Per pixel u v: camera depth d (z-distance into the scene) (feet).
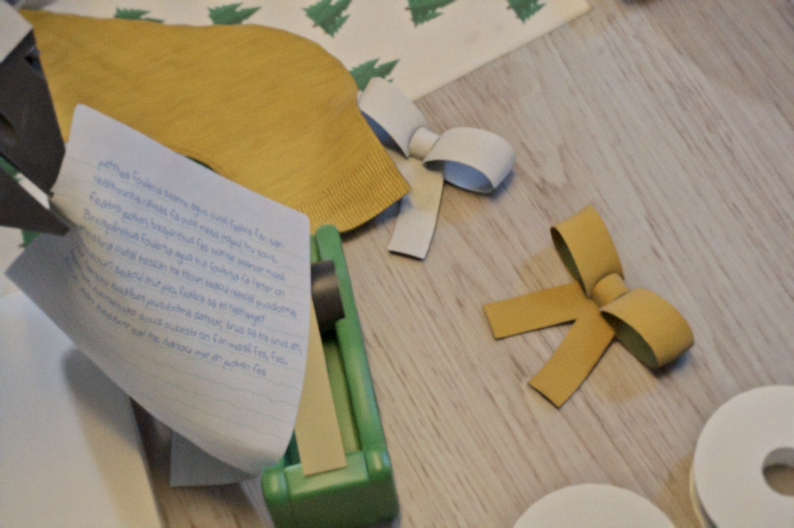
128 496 2.385
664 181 2.673
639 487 2.420
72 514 2.378
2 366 2.503
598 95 2.764
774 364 2.501
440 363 2.541
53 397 2.472
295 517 2.327
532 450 2.460
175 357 2.183
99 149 2.040
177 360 2.186
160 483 2.477
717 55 2.787
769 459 2.396
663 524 2.318
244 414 2.256
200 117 2.788
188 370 2.198
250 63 2.837
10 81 1.946
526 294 2.583
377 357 2.554
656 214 2.644
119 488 2.392
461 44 2.834
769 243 2.603
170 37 2.876
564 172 2.695
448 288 2.604
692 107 2.739
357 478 2.267
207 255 2.203
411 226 2.654
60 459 2.421
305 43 2.849
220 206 2.243
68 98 2.827
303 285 2.347
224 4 2.914
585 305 2.550
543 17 2.850
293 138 2.753
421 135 2.689
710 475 2.349
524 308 2.569
